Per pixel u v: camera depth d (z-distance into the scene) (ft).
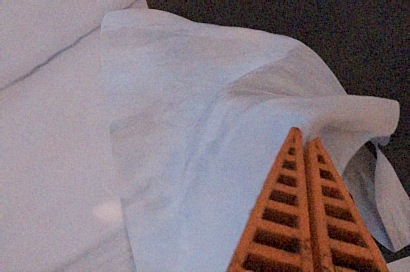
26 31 1.273
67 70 1.263
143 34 1.225
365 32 1.315
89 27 1.284
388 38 1.315
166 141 1.241
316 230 0.346
